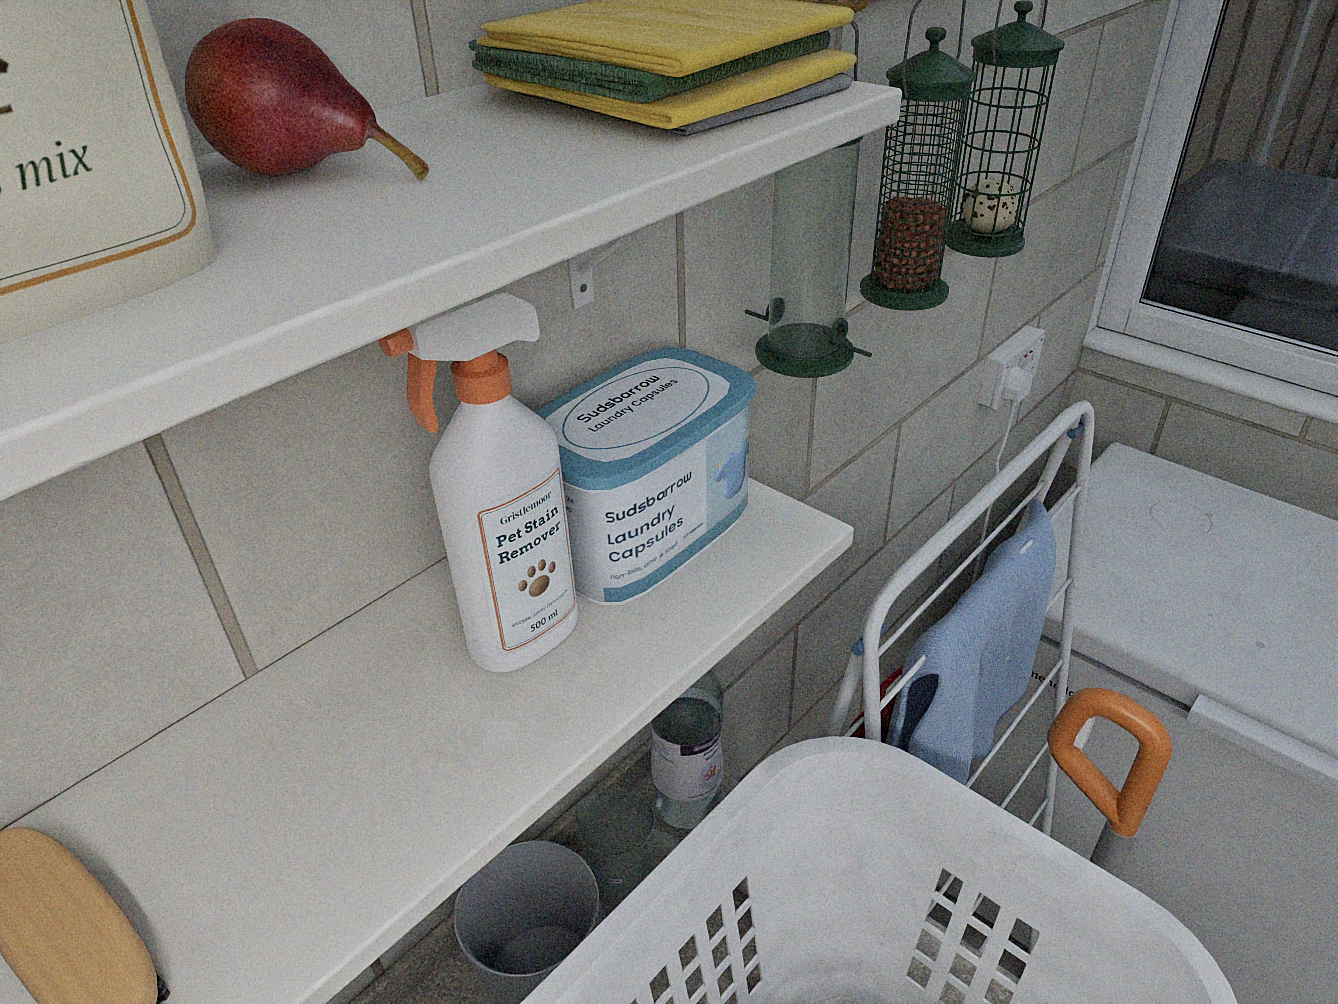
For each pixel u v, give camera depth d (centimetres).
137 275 34.0
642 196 42.8
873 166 99.5
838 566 133.9
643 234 76.9
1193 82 154.6
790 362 83.3
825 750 80.6
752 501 78.8
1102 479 164.8
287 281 35.1
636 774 109.0
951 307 128.8
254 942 49.0
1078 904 71.3
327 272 35.7
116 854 53.4
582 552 66.6
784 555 73.0
